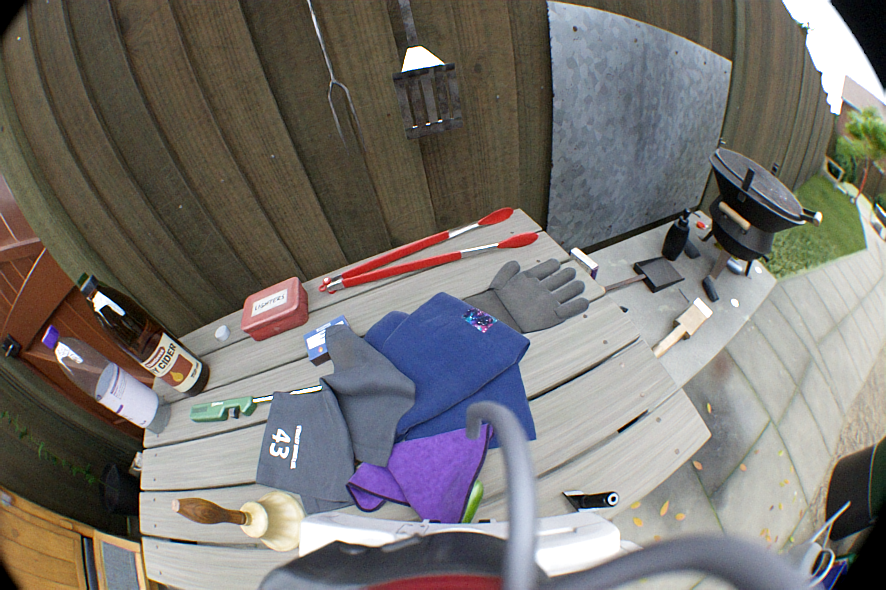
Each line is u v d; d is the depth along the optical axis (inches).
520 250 19.06
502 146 19.13
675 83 15.64
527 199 23.63
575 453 10.35
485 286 17.51
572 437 10.82
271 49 10.29
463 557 2.42
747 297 20.52
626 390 11.49
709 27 10.37
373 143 16.70
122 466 34.94
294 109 13.45
